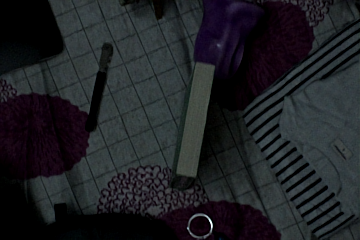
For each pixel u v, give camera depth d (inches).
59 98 48.99
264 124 48.20
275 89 48.45
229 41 47.11
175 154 46.39
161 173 48.64
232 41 47.18
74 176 48.37
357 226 48.71
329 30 50.39
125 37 49.71
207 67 41.22
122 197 48.32
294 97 48.22
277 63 49.92
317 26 50.38
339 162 48.11
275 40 50.12
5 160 48.30
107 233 45.58
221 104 49.40
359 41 49.64
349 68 48.40
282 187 48.85
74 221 45.80
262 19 47.72
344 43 49.39
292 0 50.53
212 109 49.33
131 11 49.96
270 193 48.77
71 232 45.51
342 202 47.70
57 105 48.93
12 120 48.67
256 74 49.76
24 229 47.78
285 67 49.91
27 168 48.30
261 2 50.43
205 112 40.88
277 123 48.28
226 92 49.52
